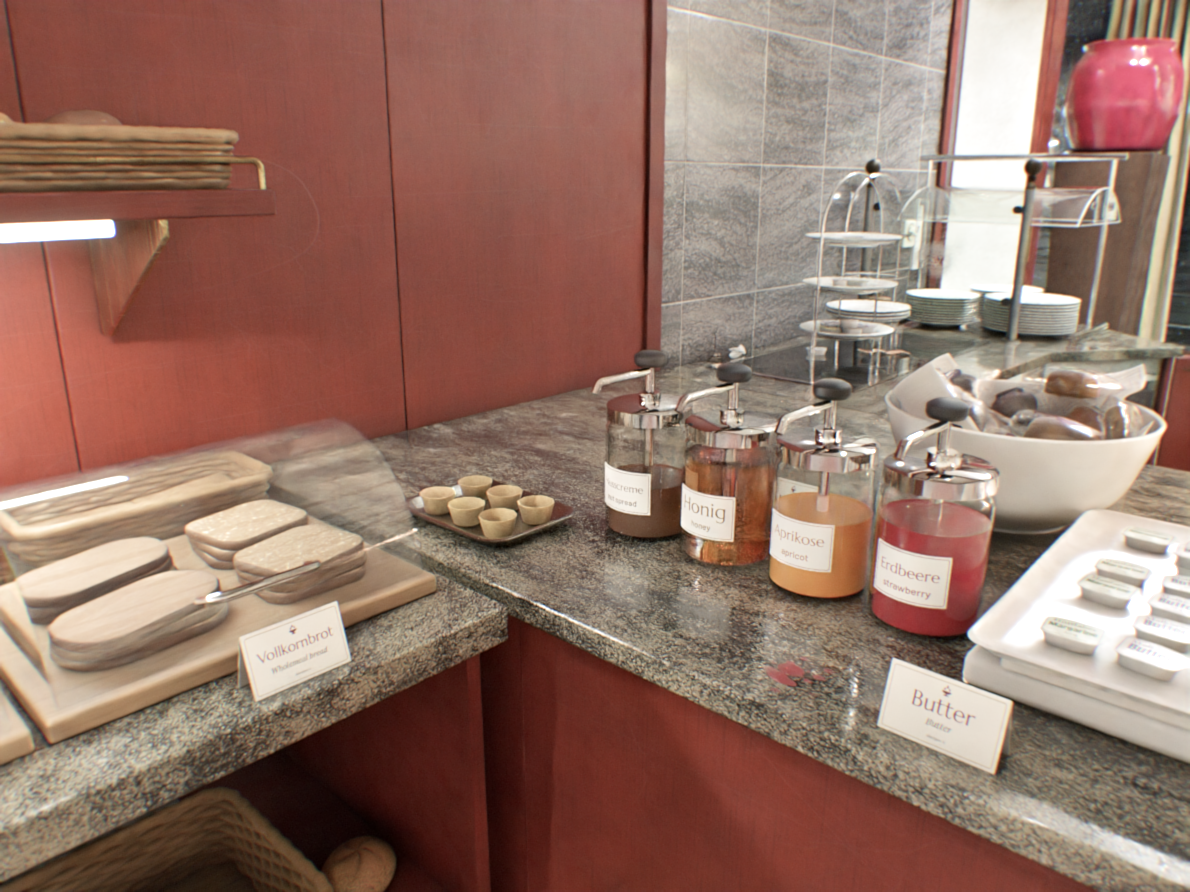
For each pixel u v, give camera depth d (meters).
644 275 1.888
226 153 0.938
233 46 1.168
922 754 0.645
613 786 0.940
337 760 1.192
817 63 2.222
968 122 3.613
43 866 0.949
